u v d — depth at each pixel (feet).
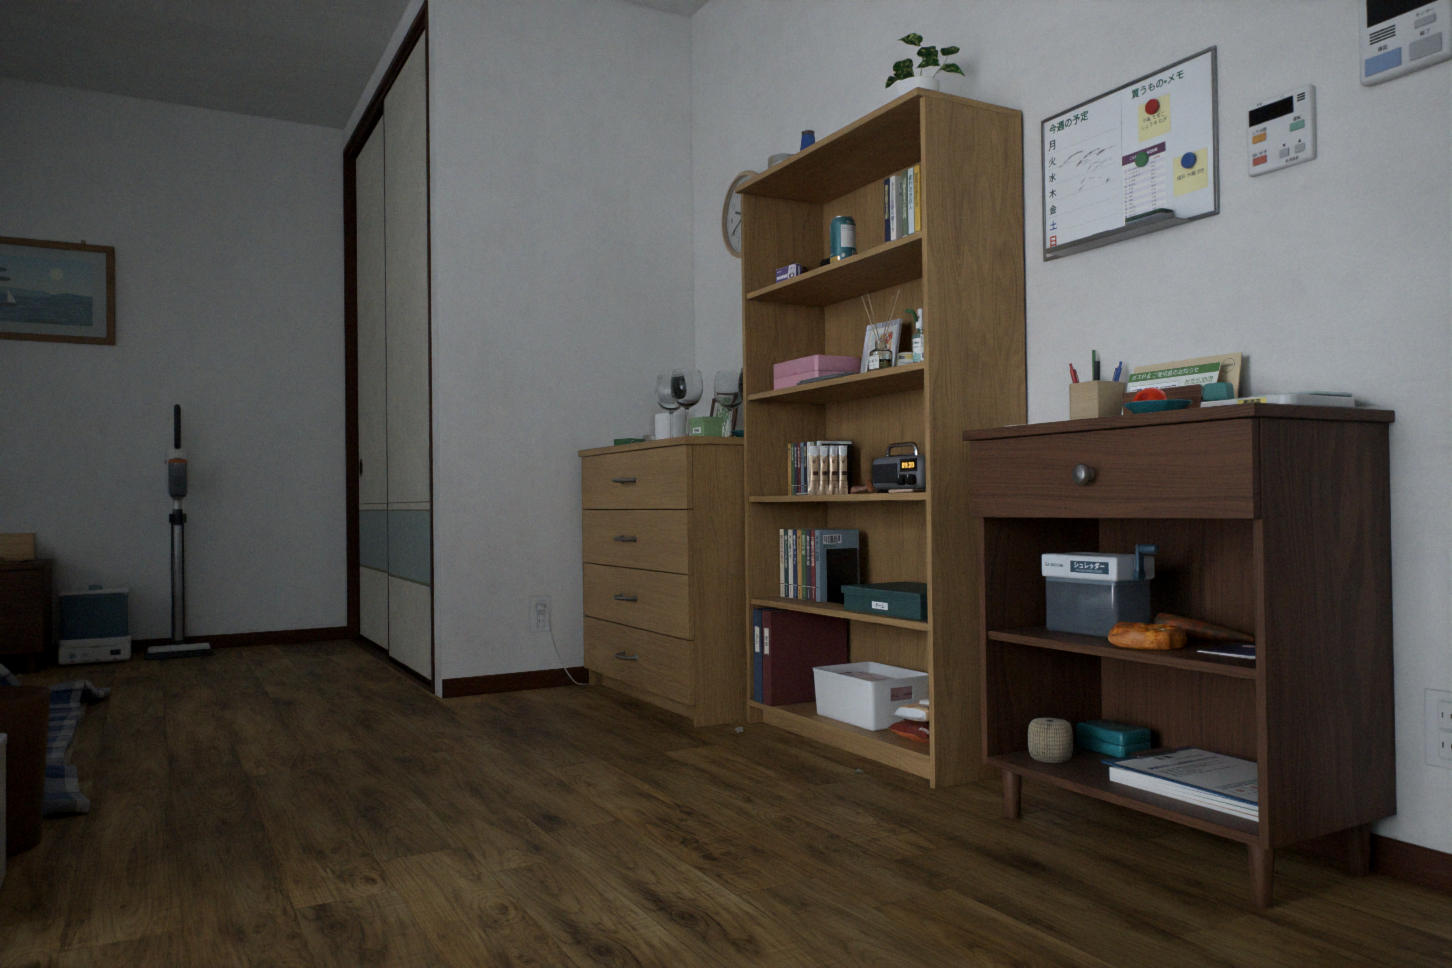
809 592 9.249
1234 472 5.058
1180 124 6.625
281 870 5.832
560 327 11.731
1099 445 5.775
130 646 13.958
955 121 7.495
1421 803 5.408
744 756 8.316
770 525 9.689
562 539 11.702
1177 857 5.855
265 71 14.010
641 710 10.221
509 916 5.137
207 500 15.192
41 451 14.215
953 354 7.451
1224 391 5.875
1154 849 5.993
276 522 15.638
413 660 12.466
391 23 12.667
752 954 4.669
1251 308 6.224
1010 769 6.475
